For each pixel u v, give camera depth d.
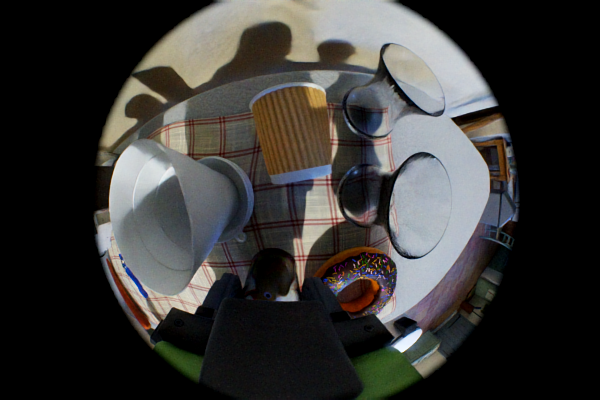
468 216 0.203
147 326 0.114
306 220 0.157
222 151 0.141
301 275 0.162
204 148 0.137
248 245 0.152
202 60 0.135
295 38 0.147
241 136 0.142
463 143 0.186
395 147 0.165
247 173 0.146
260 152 0.146
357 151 0.156
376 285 0.148
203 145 0.136
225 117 0.137
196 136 0.134
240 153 0.144
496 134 0.511
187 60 0.118
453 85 0.209
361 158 0.157
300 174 0.104
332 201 0.157
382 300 0.144
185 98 0.207
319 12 0.096
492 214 0.835
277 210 0.151
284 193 0.152
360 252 0.143
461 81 0.172
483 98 0.183
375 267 0.136
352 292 0.174
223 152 0.141
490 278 1.367
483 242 1.580
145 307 0.134
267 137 0.102
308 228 0.159
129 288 0.126
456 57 0.101
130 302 0.112
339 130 0.153
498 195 0.735
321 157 0.106
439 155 0.176
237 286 0.093
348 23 0.115
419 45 0.124
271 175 0.116
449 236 0.195
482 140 0.877
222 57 0.148
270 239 0.155
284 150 0.100
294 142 0.098
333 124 0.152
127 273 0.117
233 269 0.152
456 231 0.198
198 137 0.135
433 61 0.153
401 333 0.662
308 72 0.145
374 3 0.064
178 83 0.155
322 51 0.184
